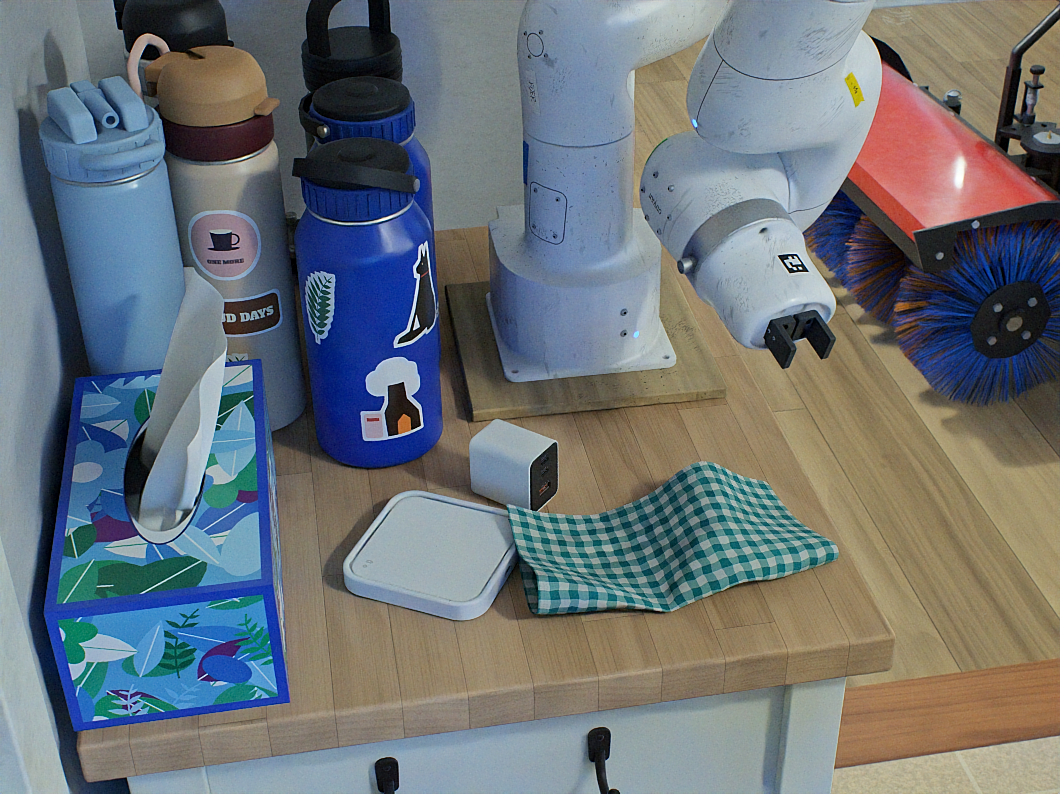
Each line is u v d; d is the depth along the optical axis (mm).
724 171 978
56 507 925
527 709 881
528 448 988
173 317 993
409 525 976
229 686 848
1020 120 2880
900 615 2184
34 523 852
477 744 926
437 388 1047
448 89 1373
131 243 948
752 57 889
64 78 1157
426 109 1379
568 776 956
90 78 1310
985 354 2554
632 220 1114
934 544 2316
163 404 915
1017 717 2009
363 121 1018
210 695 850
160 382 914
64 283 1049
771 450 1059
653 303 1128
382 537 966
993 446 2525
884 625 908
